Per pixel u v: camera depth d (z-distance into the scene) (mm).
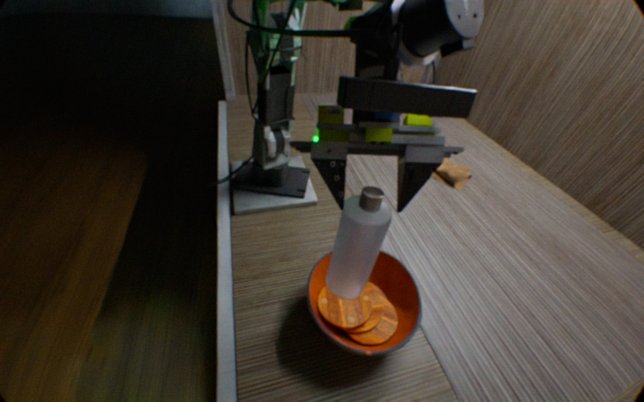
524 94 951
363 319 454
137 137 2173
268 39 449
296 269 579
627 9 658
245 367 436
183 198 1702
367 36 264
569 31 800
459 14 222
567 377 461
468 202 788
